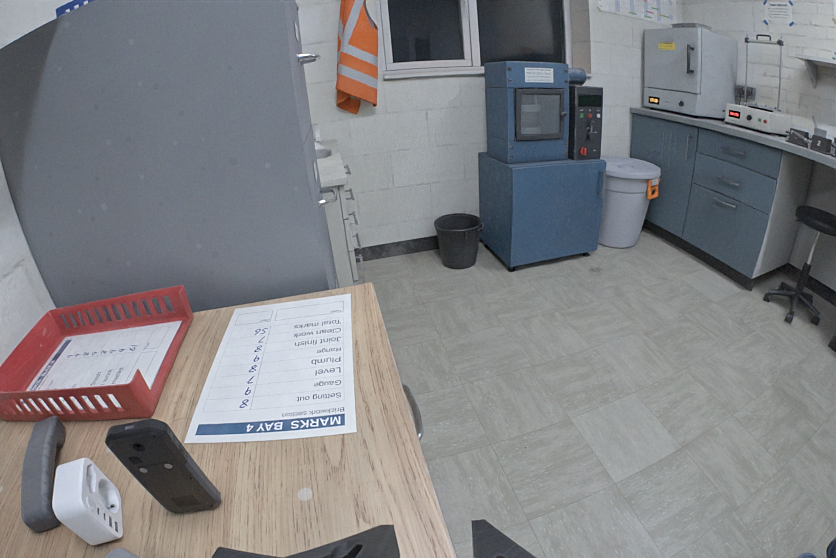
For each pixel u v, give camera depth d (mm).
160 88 478
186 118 512
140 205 550
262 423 393
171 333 554
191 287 637
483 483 997
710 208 1822
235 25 467
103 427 368
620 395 1222
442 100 2057
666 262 2054
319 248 663
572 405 1223
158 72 466
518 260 2063
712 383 1162
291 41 551
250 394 436
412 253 2449
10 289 446
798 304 1449
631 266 2055
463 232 2066
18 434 326
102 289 591
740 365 1201
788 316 1337
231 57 489
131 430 226
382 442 367
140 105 480
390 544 88
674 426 1040
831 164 960
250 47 489
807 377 1016
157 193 550
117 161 506
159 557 230
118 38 419
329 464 344
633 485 888
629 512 813
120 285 599
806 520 543
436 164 2224
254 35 482
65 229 523
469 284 2046
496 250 2223
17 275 470
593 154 1938
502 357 1502
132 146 504
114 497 272
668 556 655
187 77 484
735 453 865
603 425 1118
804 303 1334
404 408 409
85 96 442
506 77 1687
